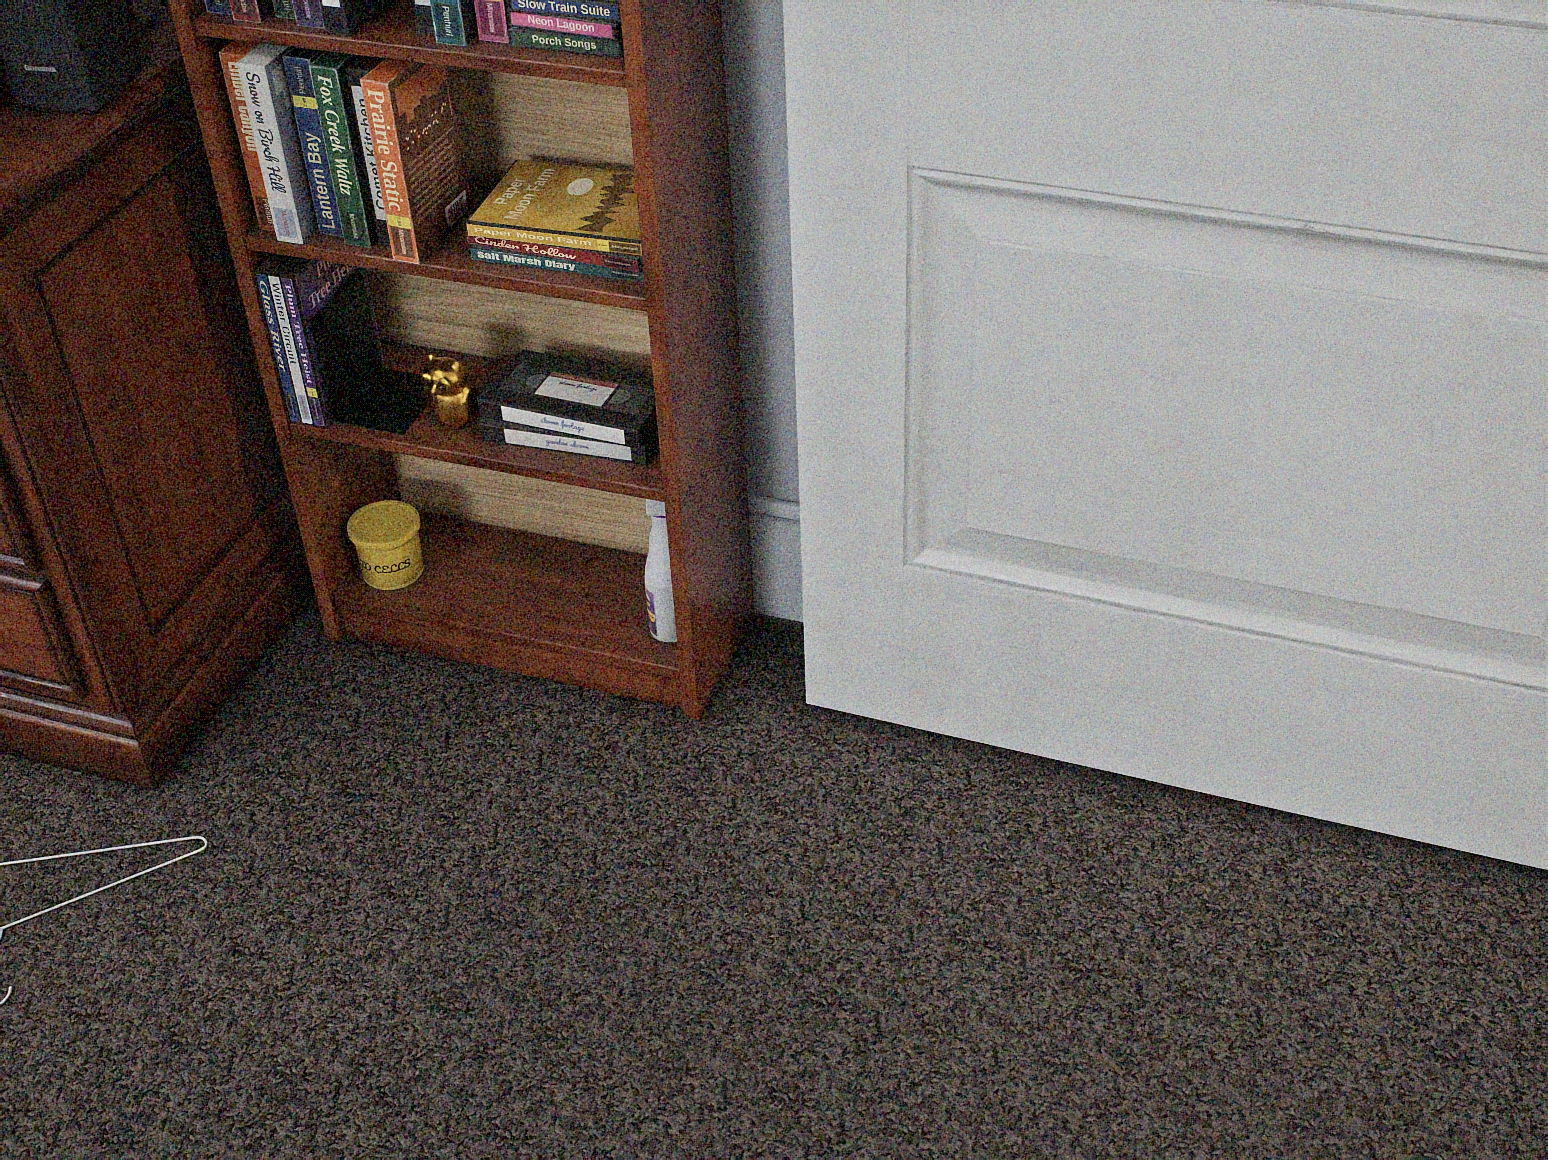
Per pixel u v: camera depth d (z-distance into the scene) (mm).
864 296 1776
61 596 1952
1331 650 1846
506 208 1863
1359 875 1938
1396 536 1740
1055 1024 1809
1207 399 1720
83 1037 1836
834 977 1861
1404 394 1648
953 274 1738
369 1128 1746
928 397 1836
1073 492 1837
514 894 1958
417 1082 1783
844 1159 1704
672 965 1879
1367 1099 1733
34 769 2123
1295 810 1988
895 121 1651
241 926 1937
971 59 1591
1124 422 1766
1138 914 1909
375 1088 1779
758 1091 1762
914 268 1740
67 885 1988
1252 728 1939
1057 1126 1722
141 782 2089
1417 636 1811
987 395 1801
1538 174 1486
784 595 2252
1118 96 1566
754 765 2089
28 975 1897
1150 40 1527
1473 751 1859
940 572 1958
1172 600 1885
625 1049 1804
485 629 2176
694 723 2144
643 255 1769
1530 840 1903
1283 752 1944
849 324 1801
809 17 1619
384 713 2174
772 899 1940
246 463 2185
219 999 1866
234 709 2188
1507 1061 1759
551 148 1953
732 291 1983
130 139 1872
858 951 1885
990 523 1896
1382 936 1877
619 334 2076
